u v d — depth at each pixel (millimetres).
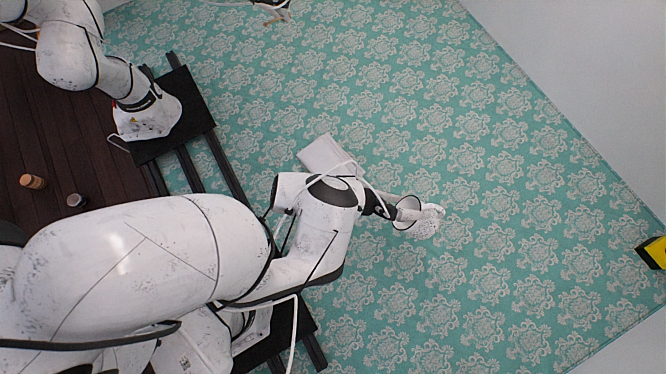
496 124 1002
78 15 693
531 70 1021
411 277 880
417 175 966
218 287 275
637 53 728
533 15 915
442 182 956
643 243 865
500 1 993
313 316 864
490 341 822
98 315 200
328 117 1042
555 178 940
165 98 973
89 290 194
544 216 909
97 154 1873
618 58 769
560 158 957
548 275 862
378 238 917
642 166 853
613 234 884
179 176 1010
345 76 1086
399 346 831
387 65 1089
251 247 301
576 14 805
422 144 996
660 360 659
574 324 823
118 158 1858
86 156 1873
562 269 864
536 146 973
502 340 822
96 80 727
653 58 705
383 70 1084
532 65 1007
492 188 942
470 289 862
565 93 951
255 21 1178
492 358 811
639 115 793
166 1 1232
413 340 833
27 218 1778
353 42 1125
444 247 899
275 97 1076
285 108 1062
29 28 2196
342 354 833
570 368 795
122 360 356
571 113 968
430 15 1141
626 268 856
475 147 983
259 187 984
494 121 1005
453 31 1115
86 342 199
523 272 868
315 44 1132
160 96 946
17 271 198
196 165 1018
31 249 199
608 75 811
